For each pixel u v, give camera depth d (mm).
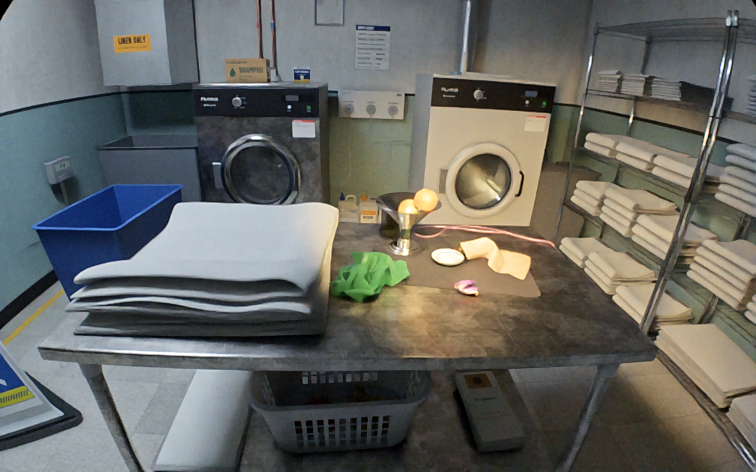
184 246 1069
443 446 1275
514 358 793
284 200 2744
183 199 3119
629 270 2479
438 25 3227
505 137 2686
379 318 892
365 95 3370
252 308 781
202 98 2454
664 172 1961
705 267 1721
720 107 1507
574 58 3386
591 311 951
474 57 3354
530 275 1108
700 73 2072
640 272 2450
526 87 2540
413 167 3332
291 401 1422
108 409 875
